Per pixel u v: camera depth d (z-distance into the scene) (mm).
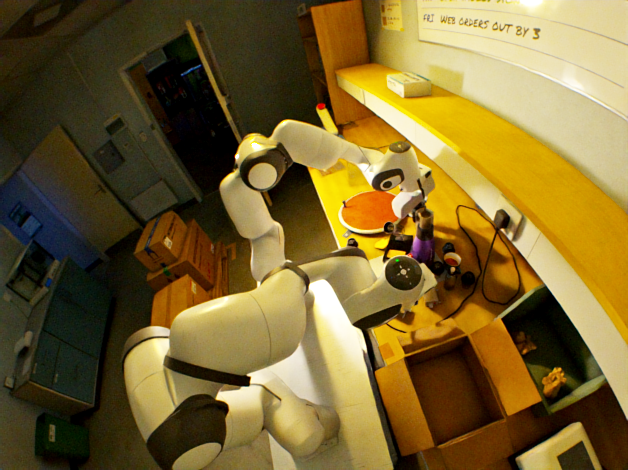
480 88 735
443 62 821
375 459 799
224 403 282
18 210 1486
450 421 685
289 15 1621
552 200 483
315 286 1163
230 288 2217
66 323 1583
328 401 913
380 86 980
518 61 508
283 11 1560
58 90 954
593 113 411
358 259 518
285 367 994
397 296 475
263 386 530
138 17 929
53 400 1323
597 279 377
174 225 1709
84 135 1562
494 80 652
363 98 1098
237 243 2508
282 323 325
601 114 391
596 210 459
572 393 623
